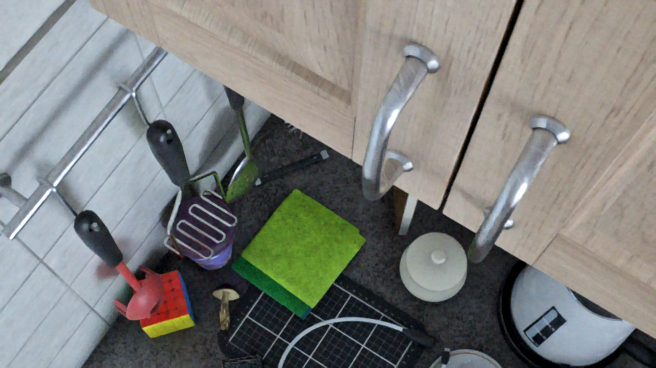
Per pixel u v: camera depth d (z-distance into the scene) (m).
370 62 0.455
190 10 0.544
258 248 1.121
